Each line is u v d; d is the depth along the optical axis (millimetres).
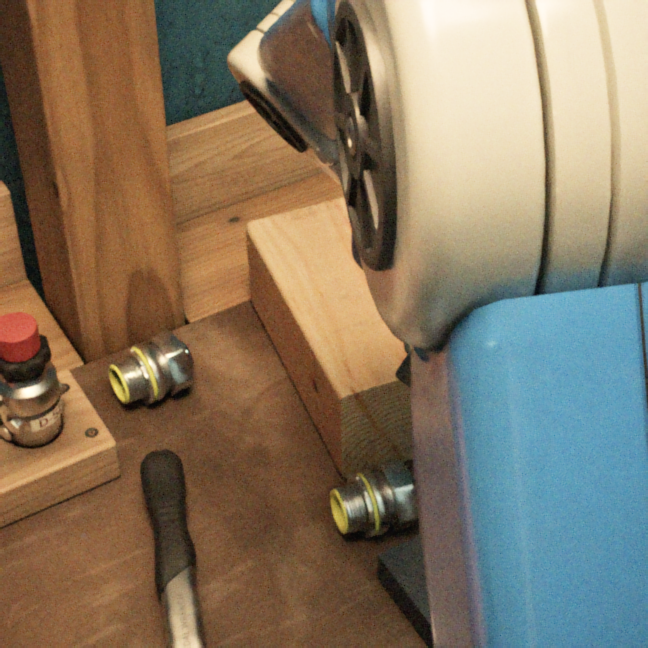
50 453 1015
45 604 967
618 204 279
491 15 272
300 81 546
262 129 1252
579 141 273
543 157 273
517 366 287
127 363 1078
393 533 1009
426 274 283
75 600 969
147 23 977
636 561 295
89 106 992
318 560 992
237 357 1140
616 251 285
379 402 1003
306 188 1302
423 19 271
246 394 1110
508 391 288
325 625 953
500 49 270
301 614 960
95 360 1143
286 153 1284
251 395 1109
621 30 274
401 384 999
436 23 271
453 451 302
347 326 1036
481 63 270
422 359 325
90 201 1043
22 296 1195
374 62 288
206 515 1022
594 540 294
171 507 989
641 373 291
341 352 1016
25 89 1002
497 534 294
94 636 948
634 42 274
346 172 340
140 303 1131
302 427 1084
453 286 284
